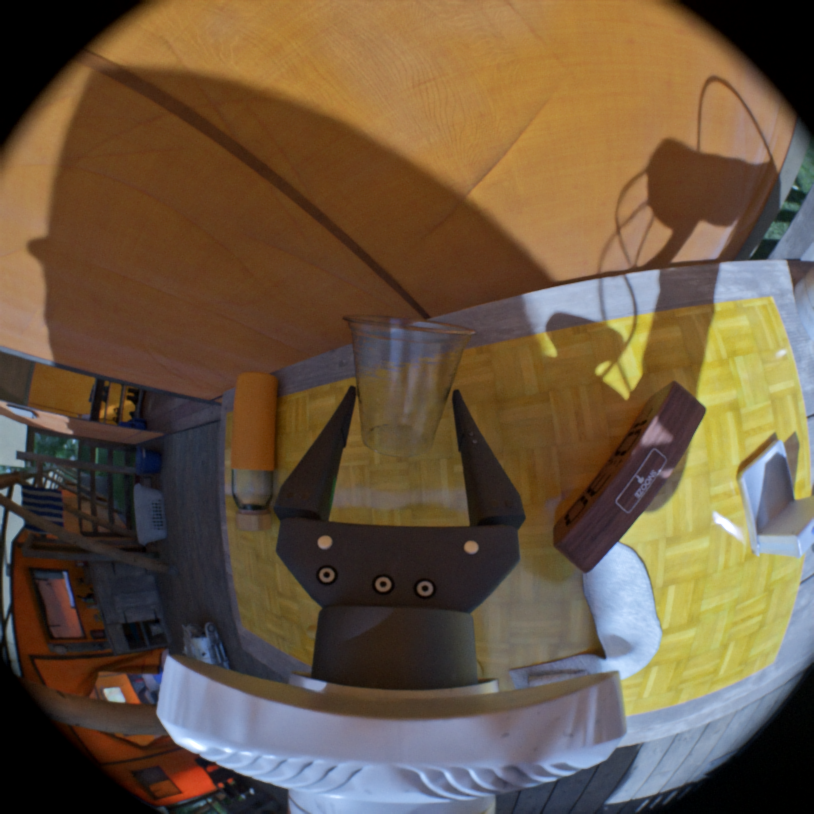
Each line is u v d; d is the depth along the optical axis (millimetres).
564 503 233
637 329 224
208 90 114
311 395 404
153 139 134
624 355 228
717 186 176
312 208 305
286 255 385
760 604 88
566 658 189
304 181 263
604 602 188
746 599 103
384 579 92
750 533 124
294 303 518
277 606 374
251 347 683
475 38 107
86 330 403
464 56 128
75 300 303
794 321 113
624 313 234
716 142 112
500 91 163
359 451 347
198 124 146
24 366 1250
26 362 1285
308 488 127
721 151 119
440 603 86
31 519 653
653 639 150
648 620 160
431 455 304
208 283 407
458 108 188
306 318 578
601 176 246
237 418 376
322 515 125
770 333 137
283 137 199
